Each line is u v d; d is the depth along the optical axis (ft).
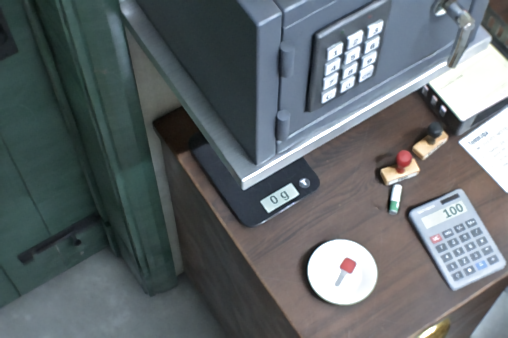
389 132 5.186
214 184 5.042
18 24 4.745
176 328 7.218
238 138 3.814
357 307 4.728
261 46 3.033
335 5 3.114
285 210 4.972
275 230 4.920
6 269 6.801
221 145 3.846
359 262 4.799
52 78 5.119
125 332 7.204
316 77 3.390
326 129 3.880
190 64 3.888
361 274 4.779
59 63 4.854
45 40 4.786
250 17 2.943
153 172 5.584
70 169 6.192
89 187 6.488
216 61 3.525
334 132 3.916
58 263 7.220
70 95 5.131
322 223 4.938
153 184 5.712
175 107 5.261
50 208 6.456
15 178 5.889
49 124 5.626
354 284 4.756
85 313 7.274
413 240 4.893
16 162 5.749
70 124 5.547
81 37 4.180
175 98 5.181
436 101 5.260
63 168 6.130
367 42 3.386
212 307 7.060
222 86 3.628
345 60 3.391
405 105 5.265
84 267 7.446
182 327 7.222
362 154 5.124
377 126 5.204
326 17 3.144
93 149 5.474
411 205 4.984
